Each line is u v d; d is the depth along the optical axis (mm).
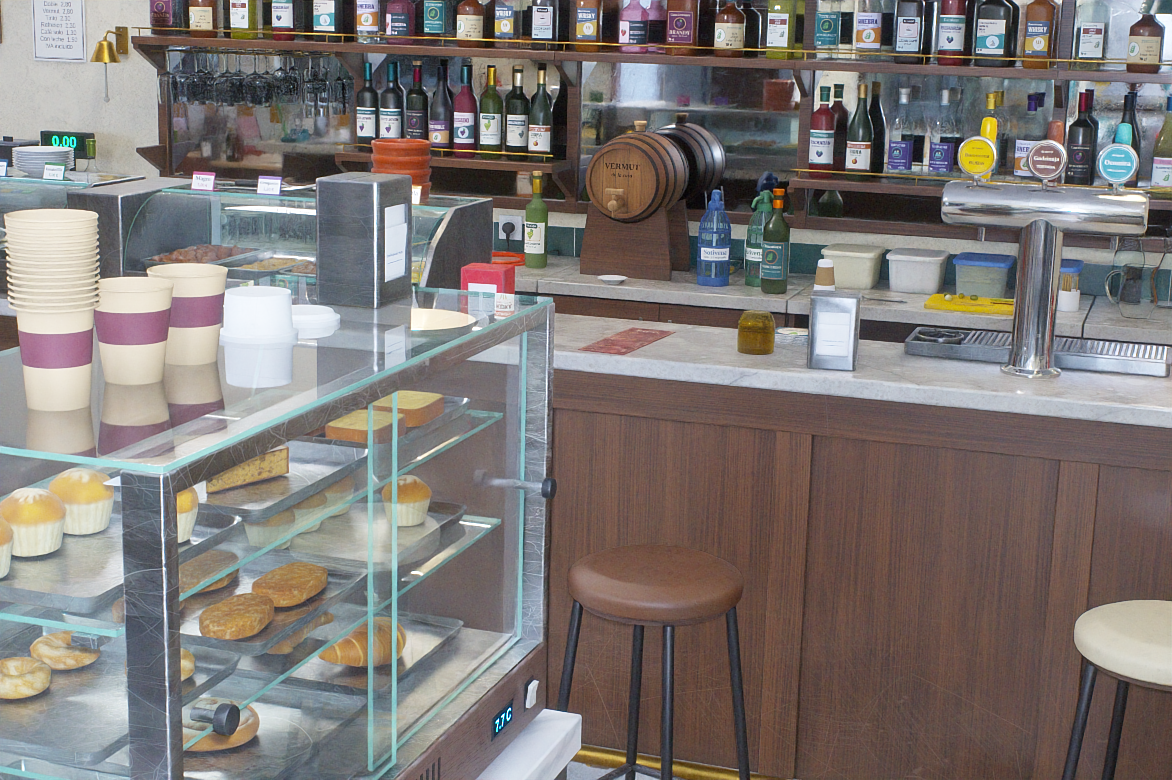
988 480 3658
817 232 5847
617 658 4012
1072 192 3525
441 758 2013
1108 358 3656
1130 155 3475
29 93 6724
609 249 5698
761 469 3813
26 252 1534
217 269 1812
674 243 5853
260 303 1890
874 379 3539
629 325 4047
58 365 1562
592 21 5792
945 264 5626
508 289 3850
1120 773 3689
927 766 3823
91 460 1423
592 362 3717
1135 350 3804
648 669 3993
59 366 1562
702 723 3976
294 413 1603
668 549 3541
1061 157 3518
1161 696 3629
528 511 2276
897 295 5495
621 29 5754
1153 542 3574
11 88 6746
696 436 3846
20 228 1529
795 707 3882
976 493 3671
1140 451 3533
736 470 3832
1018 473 3635
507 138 5973
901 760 3840
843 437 3726
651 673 3992
